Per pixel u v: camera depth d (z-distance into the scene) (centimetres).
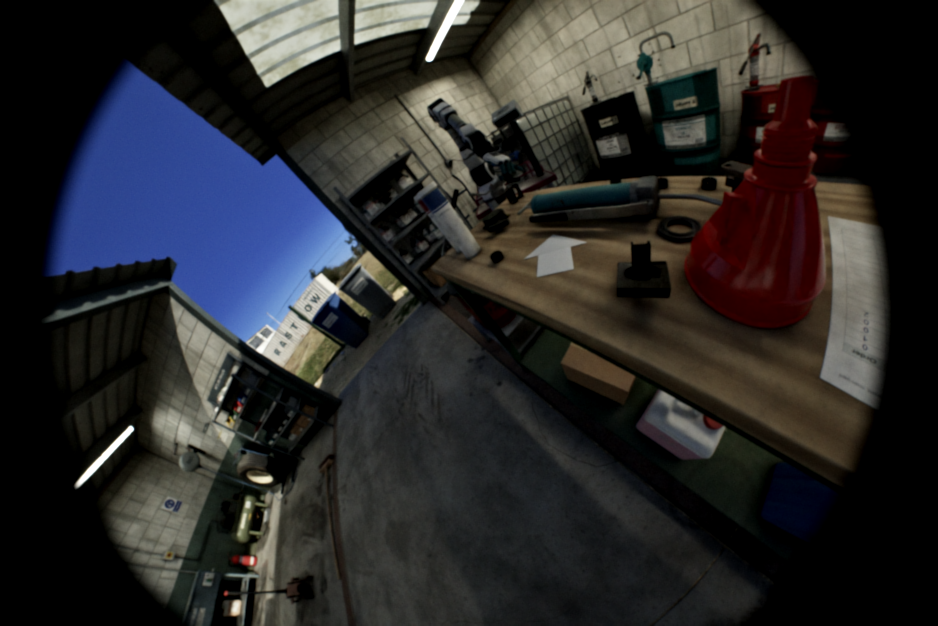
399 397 174.0
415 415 147.2
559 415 88.5
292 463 192.0
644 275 17.4
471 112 200.3
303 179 147.6
